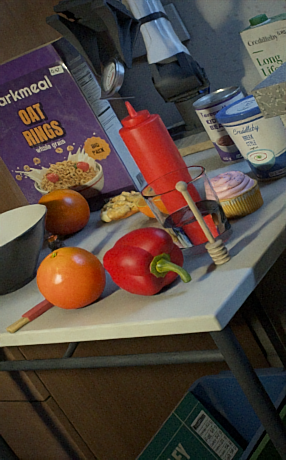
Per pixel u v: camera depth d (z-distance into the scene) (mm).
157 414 1606
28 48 1512
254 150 1064
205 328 801
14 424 1492
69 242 1212
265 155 1063
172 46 1386
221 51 1547
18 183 1330
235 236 953
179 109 1443
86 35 1182
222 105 1190
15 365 1046
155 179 1031
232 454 1523
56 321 942
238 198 991
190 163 1338
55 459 1496
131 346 1584
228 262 890
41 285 924
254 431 1565
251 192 994
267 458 1273
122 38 1154
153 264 870
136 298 905
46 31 1557
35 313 977
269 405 864
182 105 1430
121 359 934
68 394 1436
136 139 1009
